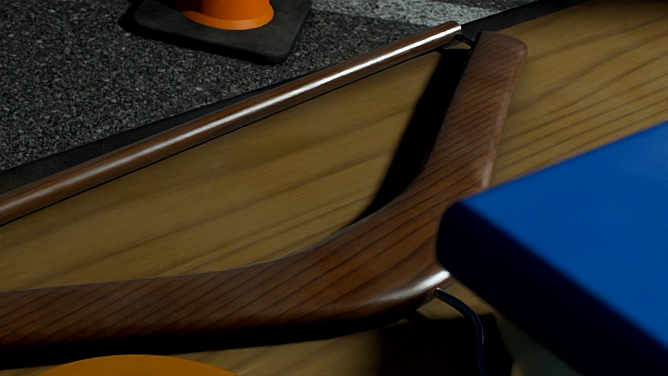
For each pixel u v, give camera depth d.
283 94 0.637
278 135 0.627
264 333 0.500
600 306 0.162
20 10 2.323
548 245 0.171
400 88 0.683
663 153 0.195
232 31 2.326
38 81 2.134
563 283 0.166
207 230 0.556
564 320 0.164
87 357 0.481
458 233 0.175
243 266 0.520
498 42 0.713
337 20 2.476
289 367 0.493
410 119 0.658
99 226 0.547
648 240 0.175
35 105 2.073
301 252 0.532
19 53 2.199
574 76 0.725
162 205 0.566
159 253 0.538
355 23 2.477
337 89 0.672
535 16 0.781
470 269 0.174
